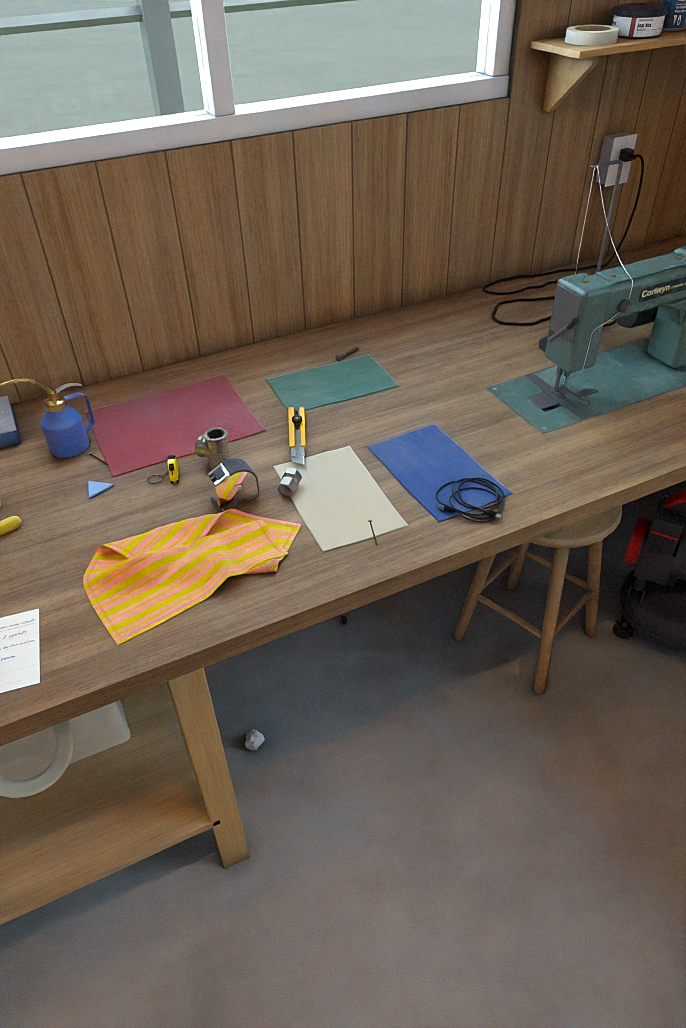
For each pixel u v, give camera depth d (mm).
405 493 1324
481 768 1773
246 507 1309
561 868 1589
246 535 1233
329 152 1601
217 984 1442
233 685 1980
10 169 1365
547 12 1631
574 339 1425
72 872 1400
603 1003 1397
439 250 1878
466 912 1527
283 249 1688
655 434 1438
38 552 1237
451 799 1716
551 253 2048
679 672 1966
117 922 1534
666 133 1977
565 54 1575
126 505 1324
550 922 1508
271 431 1488
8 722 984
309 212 1663
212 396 1596
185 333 1704
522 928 1501
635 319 1613
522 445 1424
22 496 1353
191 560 1183
